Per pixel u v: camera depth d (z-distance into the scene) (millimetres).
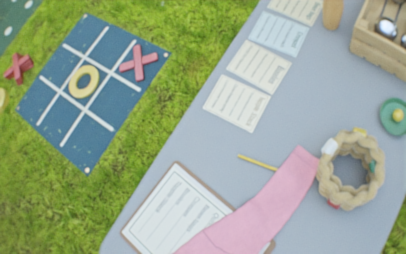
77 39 2144
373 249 700
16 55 2147
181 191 845
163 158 892
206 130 895
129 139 1791
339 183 685
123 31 2075
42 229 1707
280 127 856
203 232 793
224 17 1954
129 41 2033
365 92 840
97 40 2096
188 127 909
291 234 757
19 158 1897
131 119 1832
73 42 2142
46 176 1808
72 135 1874
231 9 1948
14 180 1861
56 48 2167
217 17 1965
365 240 712
